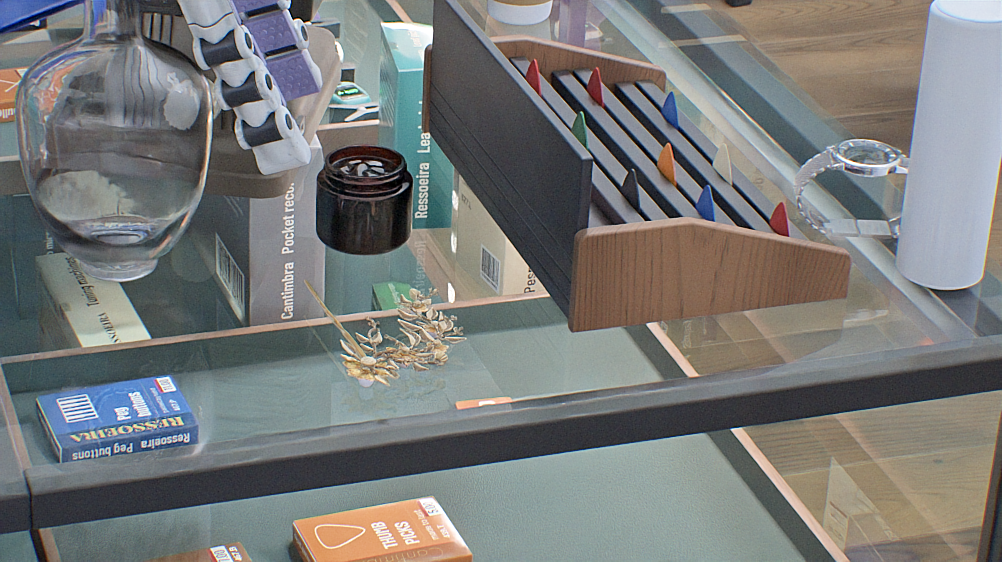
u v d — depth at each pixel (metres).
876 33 4.200
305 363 1.701
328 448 1.162
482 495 1.556
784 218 1.310
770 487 1.540
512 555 1.496
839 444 2.965
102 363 1.661
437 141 1.457
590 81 1.452
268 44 1.138
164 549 1.489
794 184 1.373
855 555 2.749
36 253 2.194
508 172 1.334
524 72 1.447
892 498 2.860
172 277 2.308
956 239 1.294
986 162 1.276
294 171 1.411
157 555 1.483
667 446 1.618
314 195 1.714
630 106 1.477
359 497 1.549
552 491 1.563
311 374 1.687
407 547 1.472
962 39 1.244
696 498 1.561
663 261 1.252
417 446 1.174
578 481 1.575
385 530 1.488
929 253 1.301
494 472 1.581
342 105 2.069
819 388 1.236
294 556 1.487
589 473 1.584
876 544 2.771
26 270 2.200
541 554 1.498
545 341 1.741
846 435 2.985
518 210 1.324
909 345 3.197
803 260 1.280
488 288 1.816
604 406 1.206
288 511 1.531
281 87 1.152
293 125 1.098
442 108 1.440
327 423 1.629
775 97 1.565
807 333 3.217
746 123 1.579
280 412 1.640
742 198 1.356
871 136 3.804
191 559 1.453
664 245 1.248
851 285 3.346
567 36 1.840
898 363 1.255
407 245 2.392
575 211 1.236
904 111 3.897
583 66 1.488
